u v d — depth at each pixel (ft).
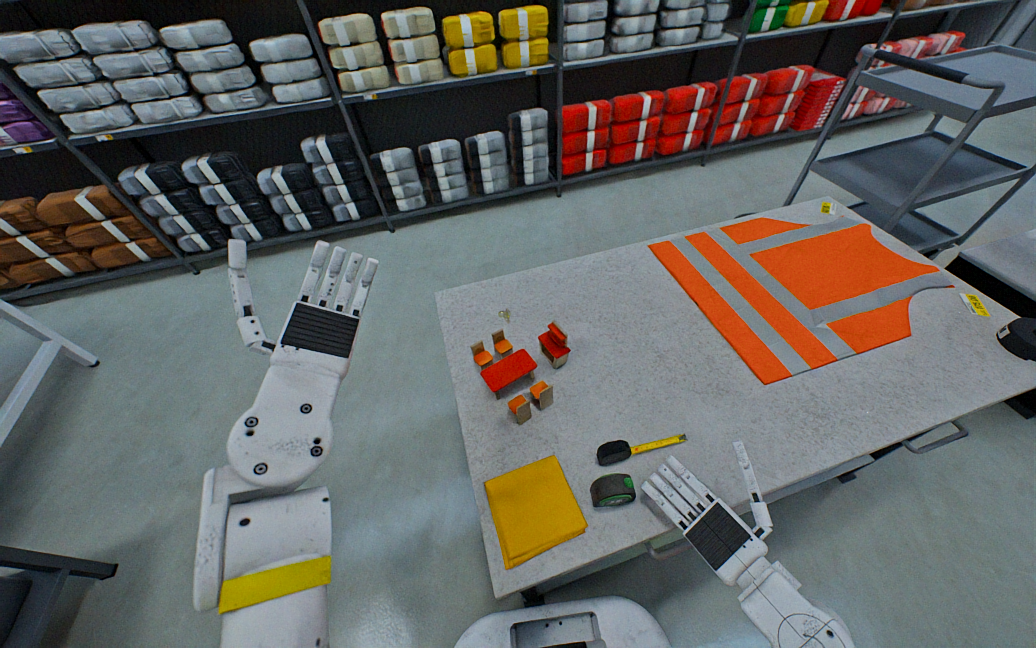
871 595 3.807
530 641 3.141
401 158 7.210
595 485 2.023
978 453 4.668
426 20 5.838
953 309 2.915
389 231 8.212
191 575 4.167
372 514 4.500
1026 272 4.760
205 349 6.280
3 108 5.142
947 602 3.746
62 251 6.722
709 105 8.525
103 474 4.957
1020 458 4.609
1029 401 4.817
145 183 6.282
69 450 5.199
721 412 2.439
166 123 5.762
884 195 5.389
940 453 4.687
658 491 2.142
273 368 1.199
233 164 6.478
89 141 5.611
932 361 2.621
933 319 2.860
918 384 2.511
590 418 2.450
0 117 5.205
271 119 7.274
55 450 5.208
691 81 9.414
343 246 7.972
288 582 1.024
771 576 1.510
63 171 6.955
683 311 3.017
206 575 0.948
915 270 3.181
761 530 1.713
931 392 2.469
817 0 7.563
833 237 3.510
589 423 2.427
